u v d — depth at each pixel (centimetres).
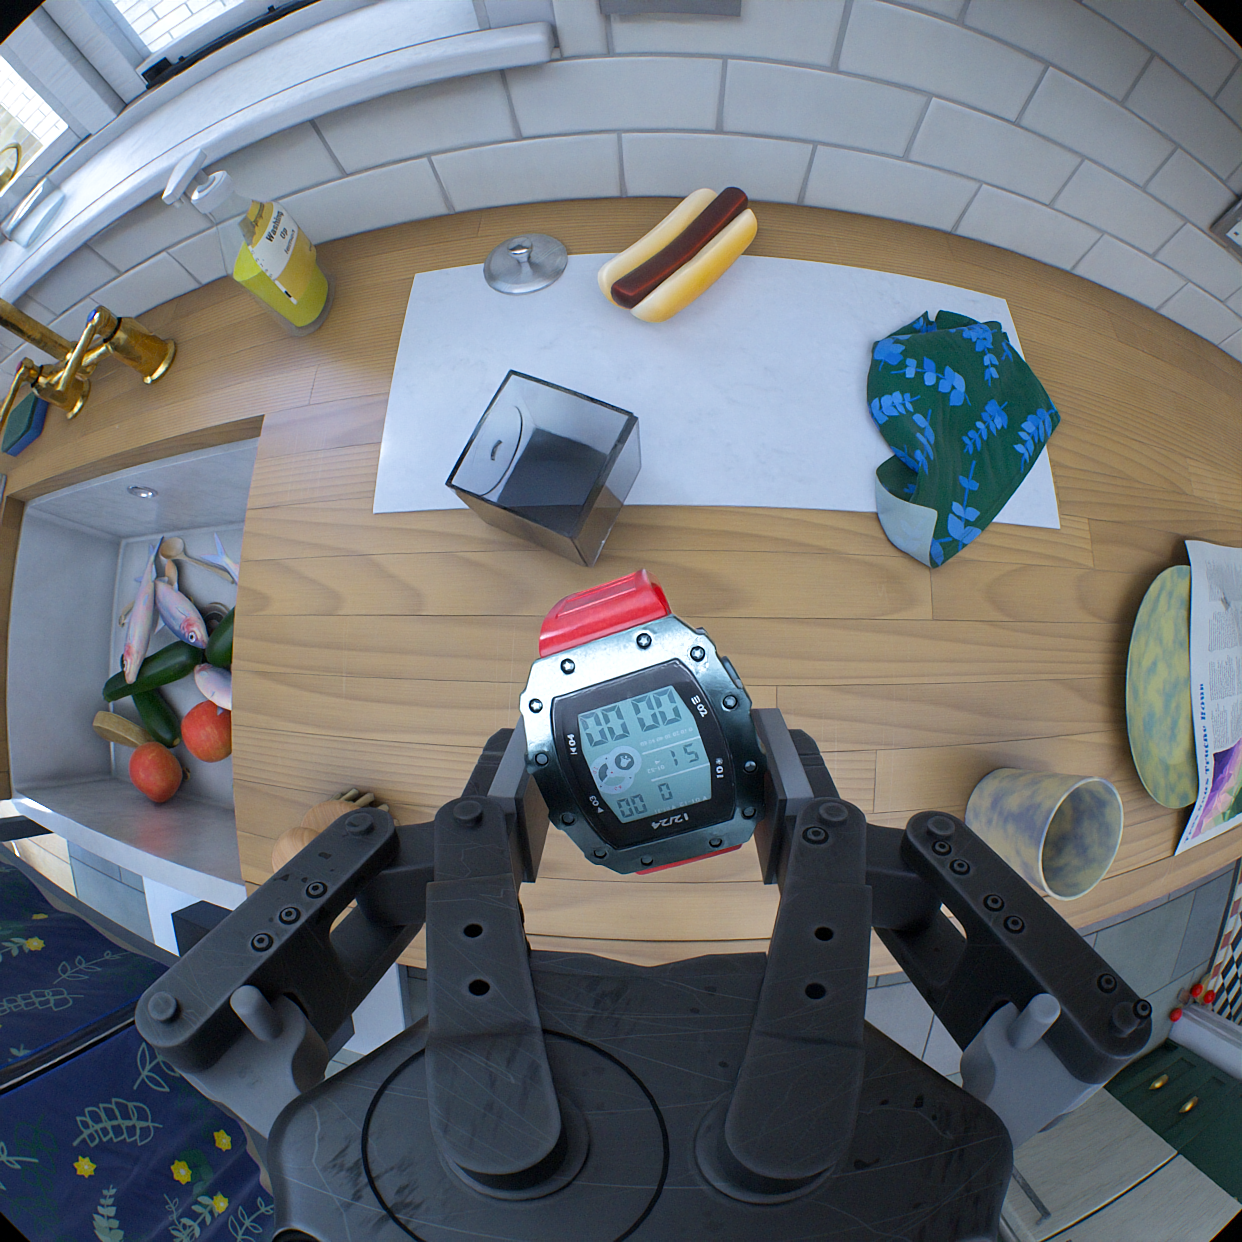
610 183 37.2
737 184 36.5
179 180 19.2
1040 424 34.4
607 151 33.5
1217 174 12.7
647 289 33.3
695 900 33.9
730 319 37.2
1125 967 107.1
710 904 33.8
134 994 33.6
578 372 37.4
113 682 57.3
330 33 22.6
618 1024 5.5
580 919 34.2
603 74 25.5
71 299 33.9
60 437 42.0
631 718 10.4
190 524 64.7
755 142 31.5
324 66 21.5
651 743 10.5
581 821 10.6
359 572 37.2
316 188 33.3
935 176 30.7
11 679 44.8
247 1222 29.5
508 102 27.9
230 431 41.3
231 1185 31.3
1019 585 34.4
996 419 34.8
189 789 63.6
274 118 22.1
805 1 17.1
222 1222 25.9
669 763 10.6
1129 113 14.1
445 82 24.9
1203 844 30.5
